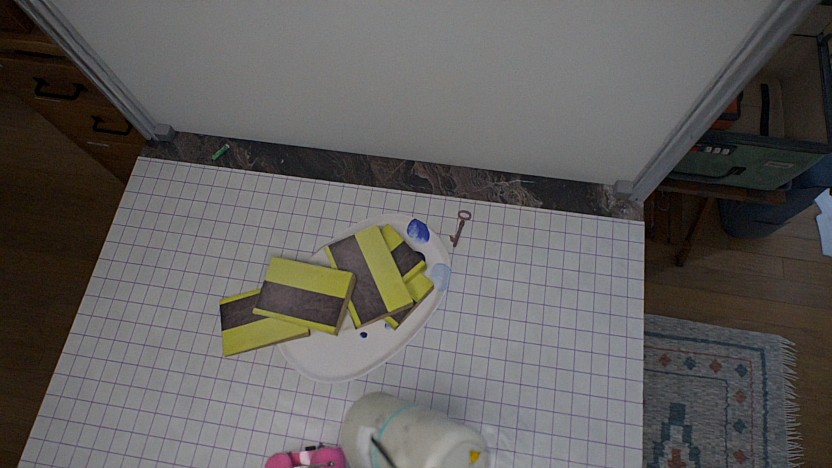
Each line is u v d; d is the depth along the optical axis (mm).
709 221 1888
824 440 1620
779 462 1598
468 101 868
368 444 613
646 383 1693
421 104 897
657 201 1800
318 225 1038
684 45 684
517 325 954
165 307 989
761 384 1679
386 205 1048
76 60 889
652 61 719
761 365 1700
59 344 1812
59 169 2060
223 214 1053
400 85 857
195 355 955
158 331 973
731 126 1372
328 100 930
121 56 906
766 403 1658
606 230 1012
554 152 970
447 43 750
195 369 946
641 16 652
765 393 1669
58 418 924
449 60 782
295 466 759
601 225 1016
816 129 1226
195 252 1026
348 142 1057
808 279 1800
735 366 1702
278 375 937
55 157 2080
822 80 1219
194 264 1018
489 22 700
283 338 916
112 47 886
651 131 865
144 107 1057
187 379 940
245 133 1090
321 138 1059
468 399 911
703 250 1850
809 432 1630
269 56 841
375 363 925
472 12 689
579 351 933
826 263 1818
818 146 1159
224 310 961
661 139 881
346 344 944
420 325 942
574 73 766
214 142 1115
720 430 1636
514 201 1042
